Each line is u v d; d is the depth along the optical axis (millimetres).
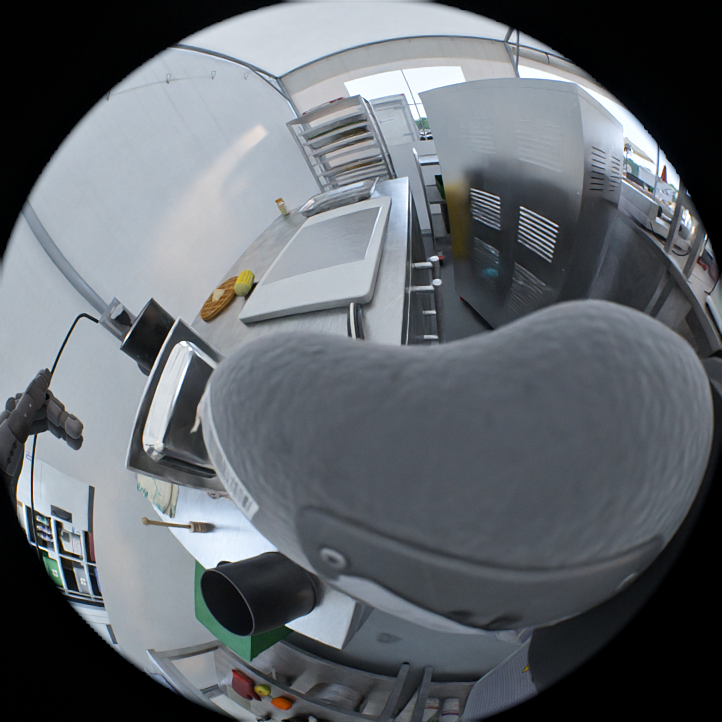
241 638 223
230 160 638
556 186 279
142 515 368
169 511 245
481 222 710
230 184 699
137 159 214
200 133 398
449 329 1314
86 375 274
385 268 369
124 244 337
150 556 317
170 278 554
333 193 786
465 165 540
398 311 306
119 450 361
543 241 468
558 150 178
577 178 194
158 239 465
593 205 242
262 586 108
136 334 199
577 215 278
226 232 767
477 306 1155
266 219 991
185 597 340
